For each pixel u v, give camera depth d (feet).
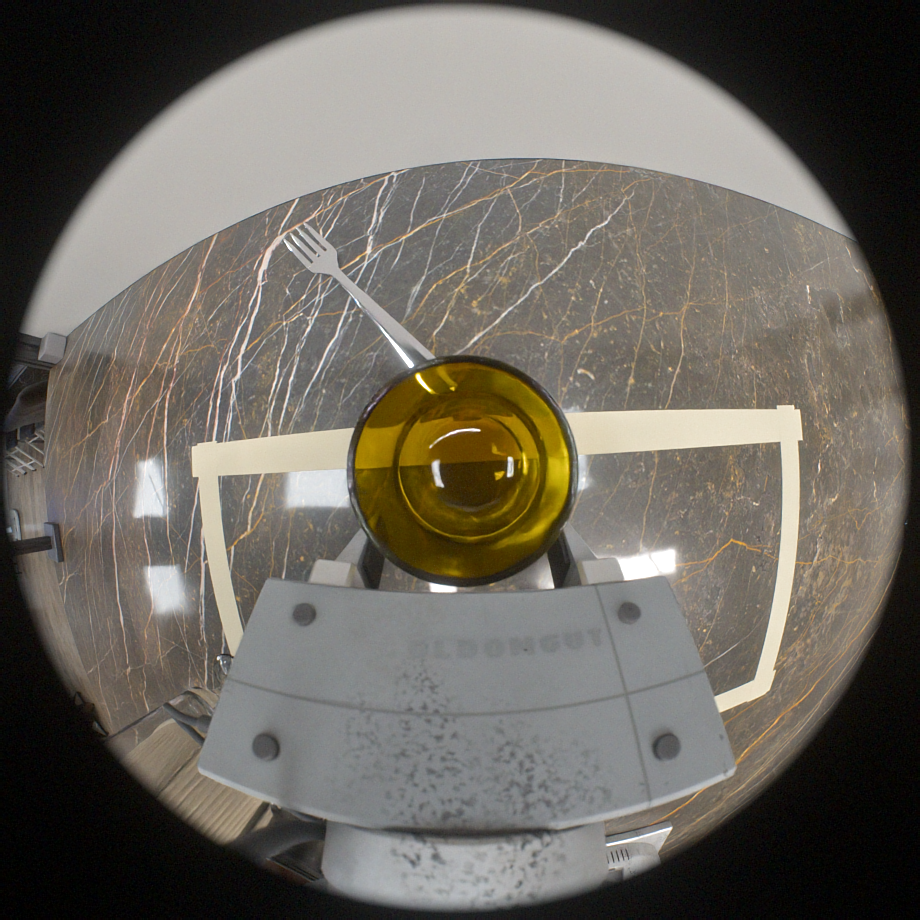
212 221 0.637
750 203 0.542
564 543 0.373
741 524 0.554
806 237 0.517
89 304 0.705
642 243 0.582
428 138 0.536
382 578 0.626
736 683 0.538
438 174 0.629
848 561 0.499
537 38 0.263
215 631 0.671
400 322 0.629
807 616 0.516
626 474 0.585
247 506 0.658
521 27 0.242
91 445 0.745
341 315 0.642
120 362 0.729
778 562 0.538
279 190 0.614
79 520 0.758
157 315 0.710
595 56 0.281
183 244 0.677
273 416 0.653
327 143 0.501
